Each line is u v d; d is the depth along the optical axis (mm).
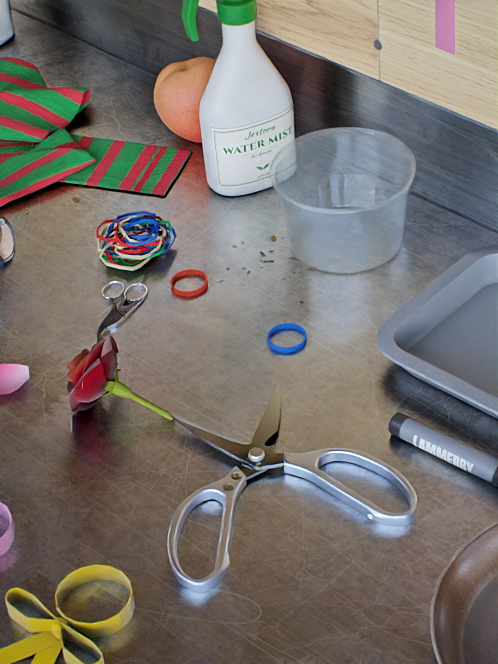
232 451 1118
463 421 1136
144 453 1136
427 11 1220
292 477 1106
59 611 1010
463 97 1242
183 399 1177
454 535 1053
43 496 1110
